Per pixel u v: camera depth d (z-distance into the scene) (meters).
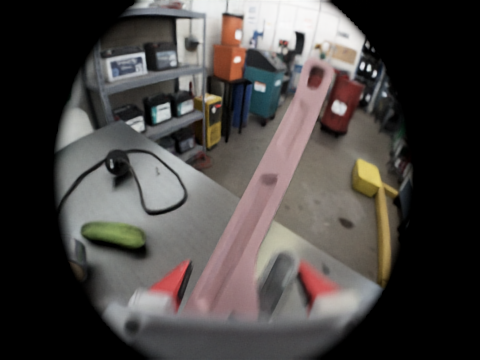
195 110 1.822
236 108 2.715
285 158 0.104
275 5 5.724
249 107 3.016
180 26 1.578
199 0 1.599
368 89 4.778
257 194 0.103
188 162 1.900
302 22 5.521
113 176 0.490
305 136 0.107
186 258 0.345
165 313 0.052
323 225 1.584
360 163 2.147
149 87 1.599
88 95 1.126
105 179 0.476
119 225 0.328
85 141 0.610
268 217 0.094
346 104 2.772
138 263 0.322
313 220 1.618
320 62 0.126
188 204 0.449
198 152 1.995
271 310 0.081
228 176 1.956
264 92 2.723
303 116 0.115
